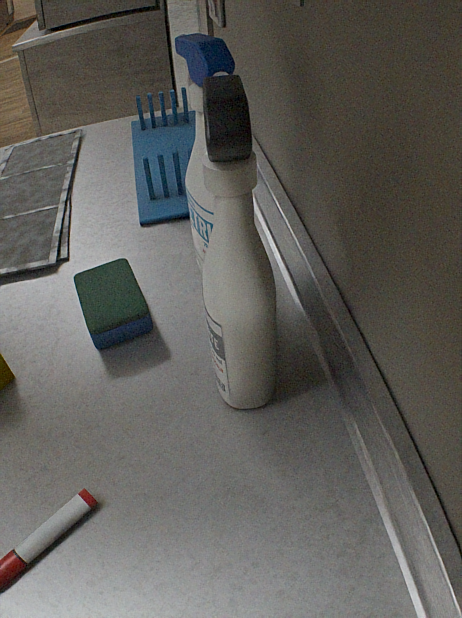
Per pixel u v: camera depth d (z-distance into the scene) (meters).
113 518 0.359
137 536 0.349
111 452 0.403
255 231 0.341
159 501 0.371
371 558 0.327
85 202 0.682
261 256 0.345
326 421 0.418
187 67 0.416
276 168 0.604
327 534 0.345
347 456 0.393
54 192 0.695
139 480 0.384
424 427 0.323
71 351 0.486
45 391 0.451
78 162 0.774
